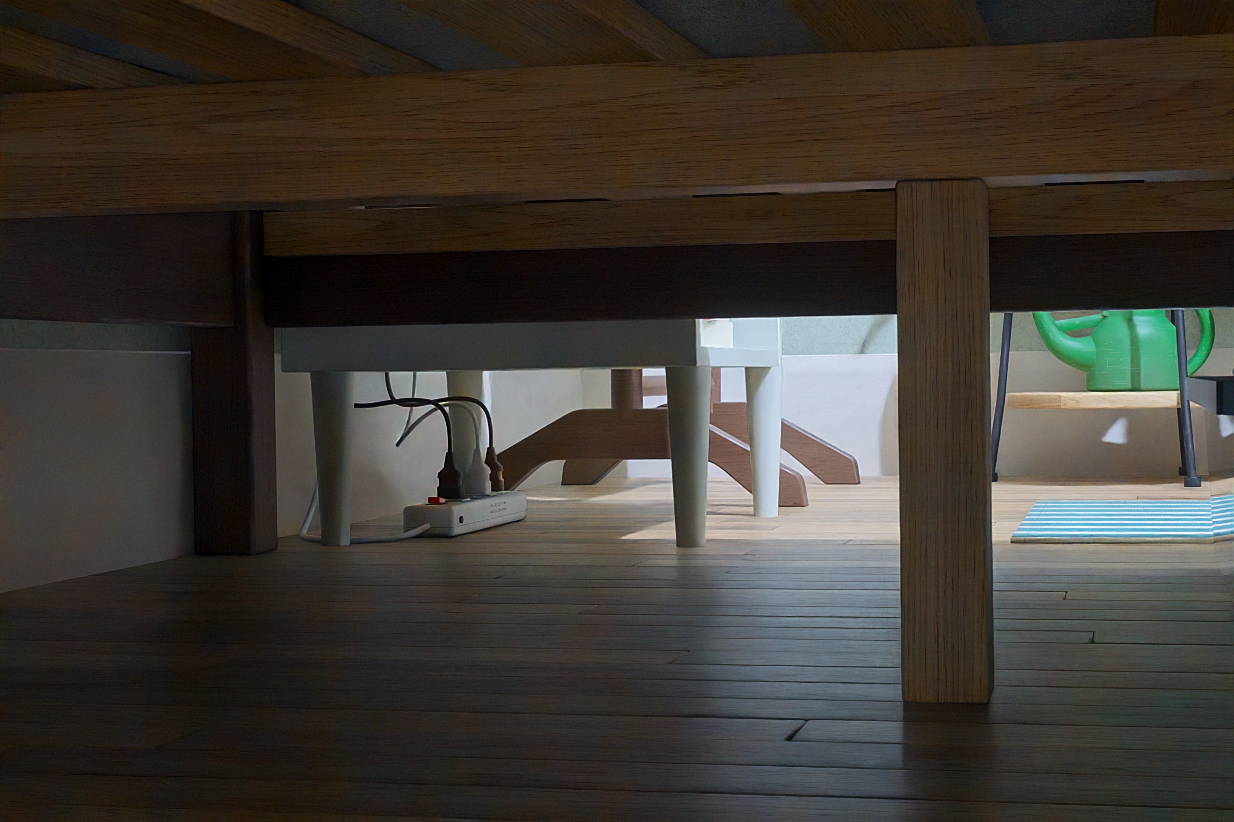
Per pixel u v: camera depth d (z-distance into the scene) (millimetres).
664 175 1021
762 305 1827
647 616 1379
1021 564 1709
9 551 1611
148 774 847
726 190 1038
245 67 1027
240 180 1071
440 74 1046
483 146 1042
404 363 1961
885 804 767
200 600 1523
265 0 930
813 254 1817
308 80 1062
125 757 886
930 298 996
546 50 988
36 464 1652
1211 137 964
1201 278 1745
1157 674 1084
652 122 1022
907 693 1002
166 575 1722
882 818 744
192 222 1817
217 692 1068
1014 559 1754
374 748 899
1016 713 967
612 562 1782
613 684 1077
